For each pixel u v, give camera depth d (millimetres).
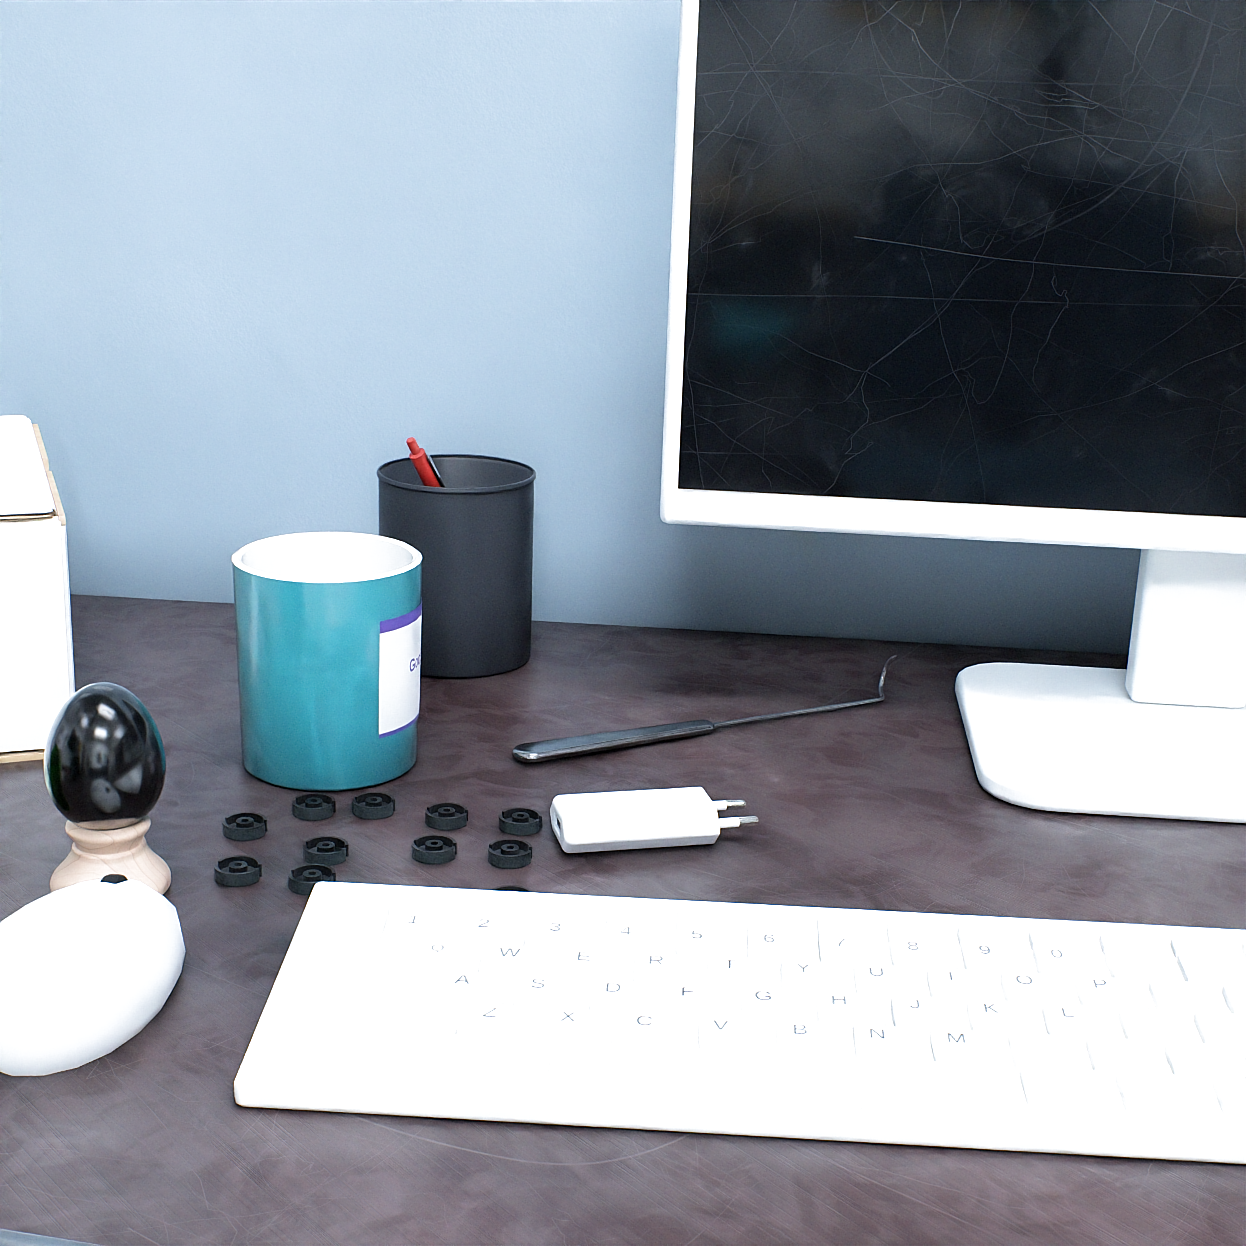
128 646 1001
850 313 842
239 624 815
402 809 803
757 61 815
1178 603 911
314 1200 533
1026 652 1043
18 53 1011
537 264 1020
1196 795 816
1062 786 821
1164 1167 563
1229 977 637
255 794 814
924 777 858
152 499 1078
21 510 816
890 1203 540
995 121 813
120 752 684
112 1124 566
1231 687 921
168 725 890
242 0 993
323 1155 554
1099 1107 571
